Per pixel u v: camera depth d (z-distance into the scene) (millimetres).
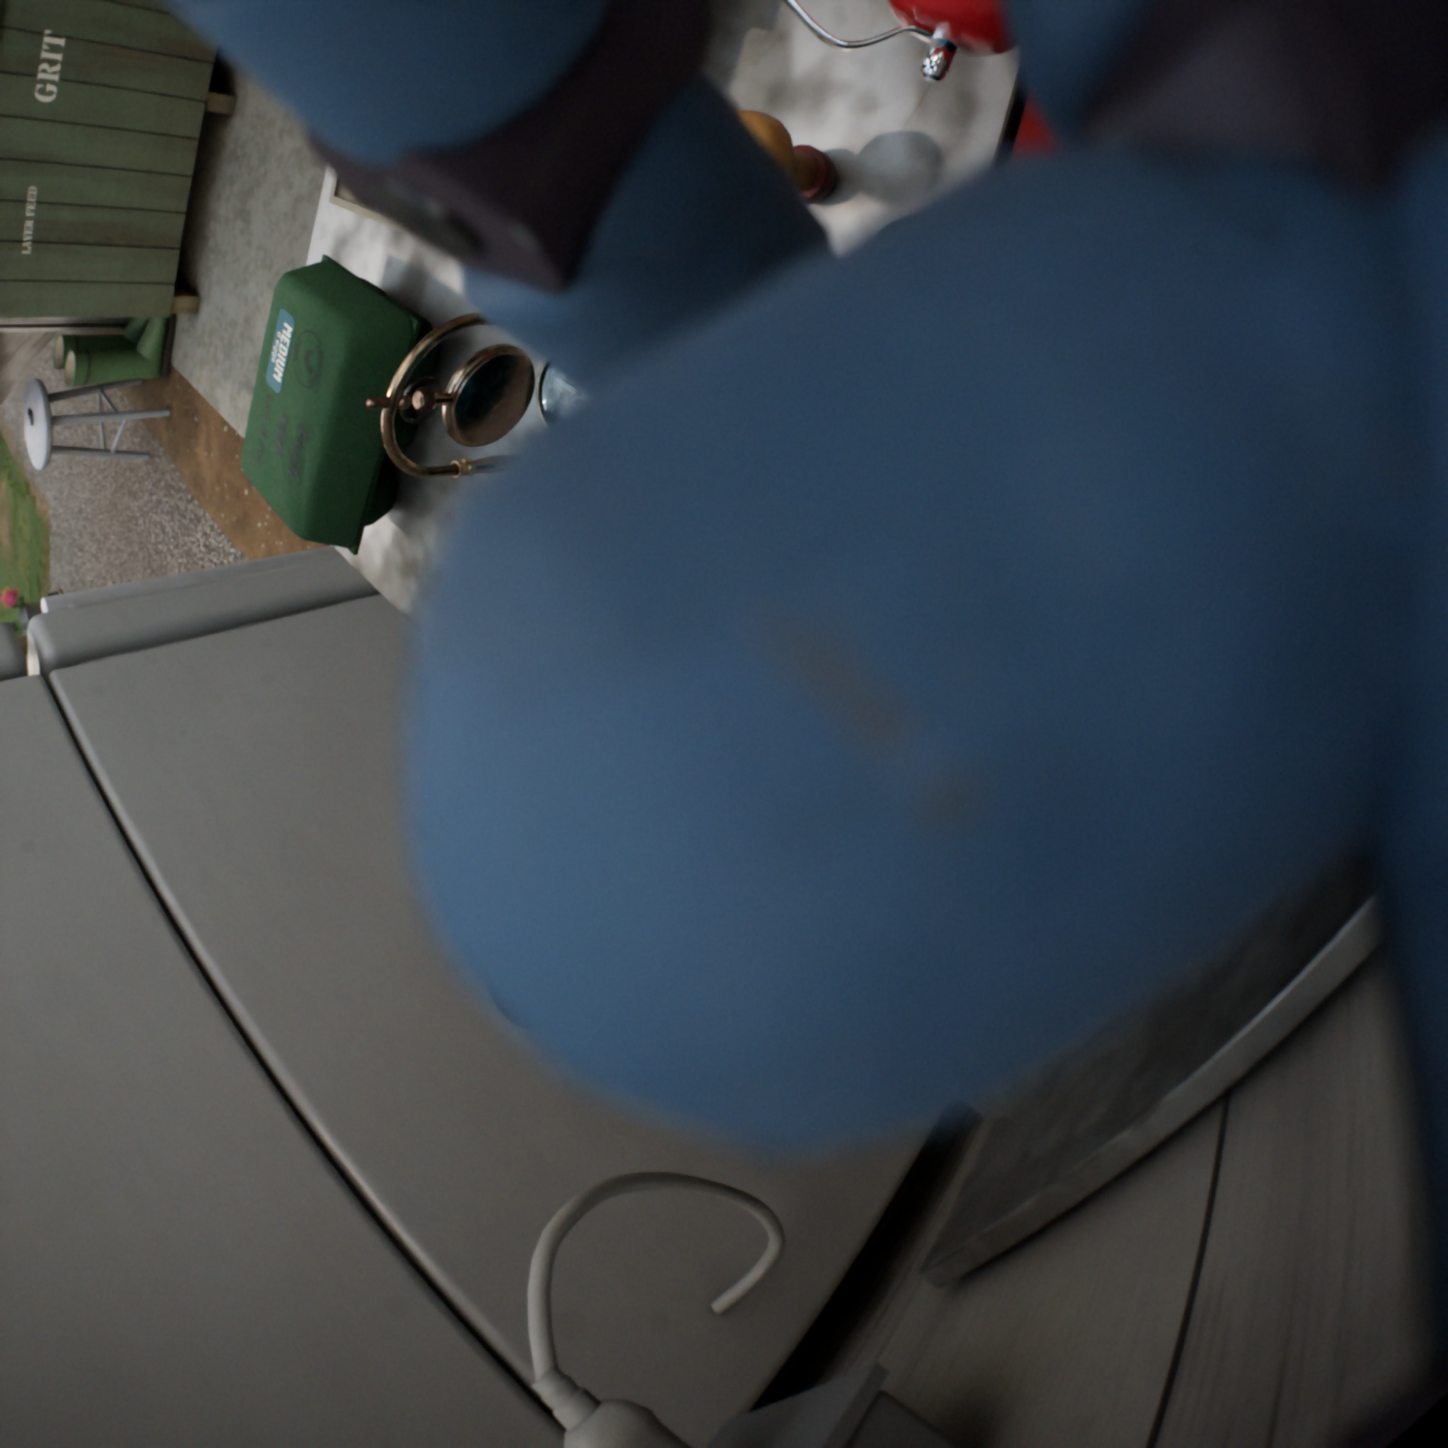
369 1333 212
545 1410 203
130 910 352
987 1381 140
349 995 350
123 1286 201
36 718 437
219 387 2590
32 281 2206
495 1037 350
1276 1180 113
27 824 372
